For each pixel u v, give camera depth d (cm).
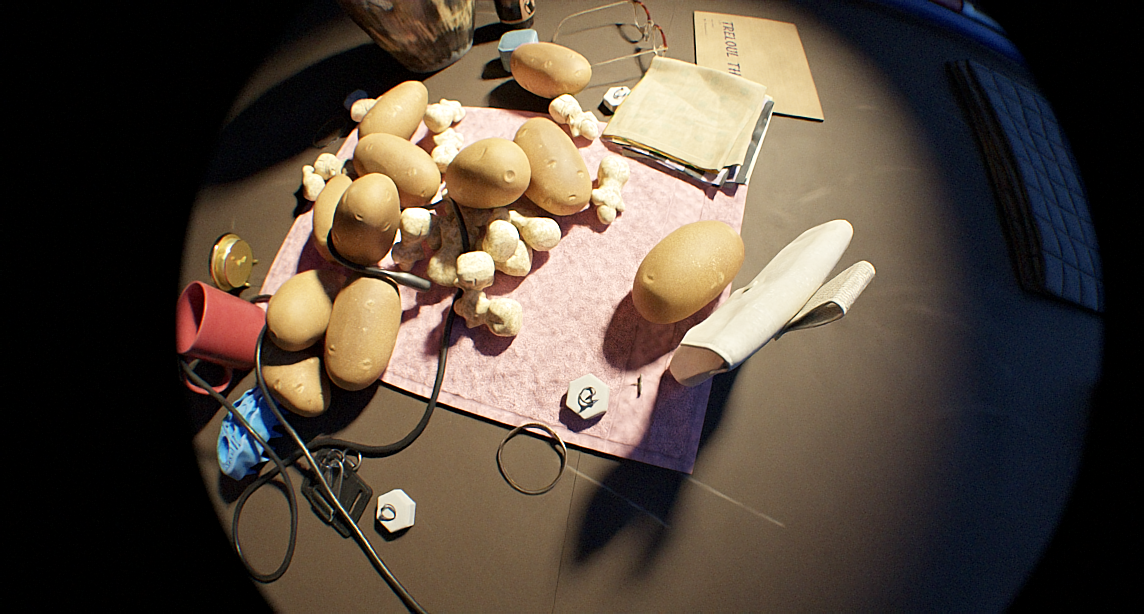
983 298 39.7
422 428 34.4
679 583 31.0
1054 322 38.9
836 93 49.8
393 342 34.6
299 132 48.6
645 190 42.8
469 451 34.4
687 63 46.4
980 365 37.1
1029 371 36.8
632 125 43.8
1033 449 33.7
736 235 35.7
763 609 30.1
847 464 34.1
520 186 33.6
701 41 52.1
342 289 32.2
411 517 31.6
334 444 33.3
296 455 32.9
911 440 34.7
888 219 42.8
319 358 34.2
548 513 32.9
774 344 37.9
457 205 37.6
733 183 42.8
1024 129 48.0
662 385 36.1
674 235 34.3
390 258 39.7
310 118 49.5
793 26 54.6
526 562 31.4
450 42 47.0
